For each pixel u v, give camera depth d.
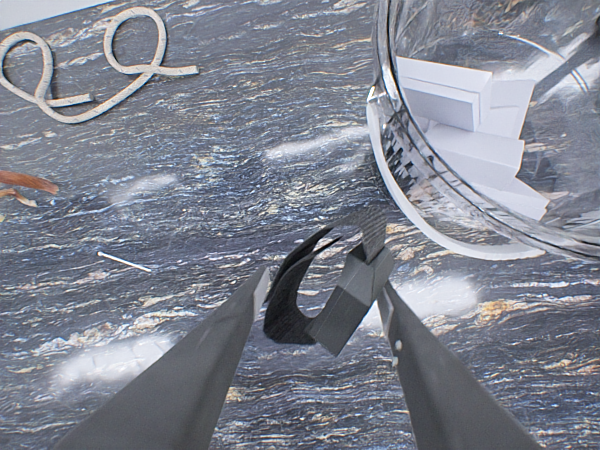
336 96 0.449
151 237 0.448
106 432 0.055
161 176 0.459
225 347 0.080
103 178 0.467
